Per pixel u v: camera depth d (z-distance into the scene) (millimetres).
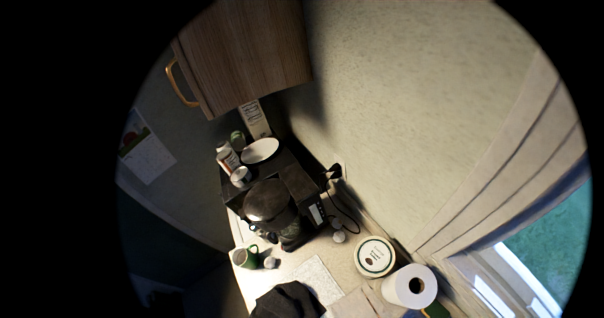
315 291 502
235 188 534
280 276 534
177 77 372
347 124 382
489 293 268
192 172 702
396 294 310
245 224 732
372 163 389
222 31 166
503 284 263
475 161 176
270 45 251
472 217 208
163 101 383
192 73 184
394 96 225
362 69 238
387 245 464
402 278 331
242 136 670
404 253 500
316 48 290
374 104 270
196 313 978
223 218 1063
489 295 265
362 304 475
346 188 649
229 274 1287
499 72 96
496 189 156
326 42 255
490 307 252
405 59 170
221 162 492
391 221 474
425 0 94
